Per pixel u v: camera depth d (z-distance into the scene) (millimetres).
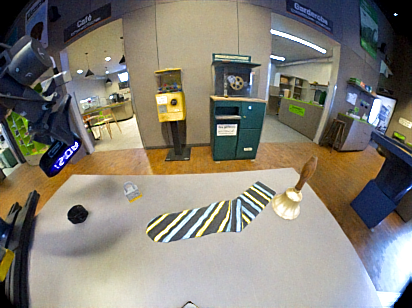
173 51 1296
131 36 1082
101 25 856
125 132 3274
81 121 1849
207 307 103
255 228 220
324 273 103
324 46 1793
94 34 975
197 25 1089
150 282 133
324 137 1989
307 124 2486
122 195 306
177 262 170
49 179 1338
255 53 1309
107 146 2458
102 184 341
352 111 1394
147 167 1677
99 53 2443
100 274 123
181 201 295
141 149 2194
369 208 533
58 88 1189
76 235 175
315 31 940
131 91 1566
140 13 888
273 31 1990
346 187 1026
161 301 108
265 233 207
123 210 262
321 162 1583
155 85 1558
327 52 2037
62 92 1306
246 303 103
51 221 180
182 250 190
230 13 971
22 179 1200
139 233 214
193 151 2035
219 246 196
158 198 303
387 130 1383
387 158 402
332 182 1161
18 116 1011
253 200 276
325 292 74
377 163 1310
